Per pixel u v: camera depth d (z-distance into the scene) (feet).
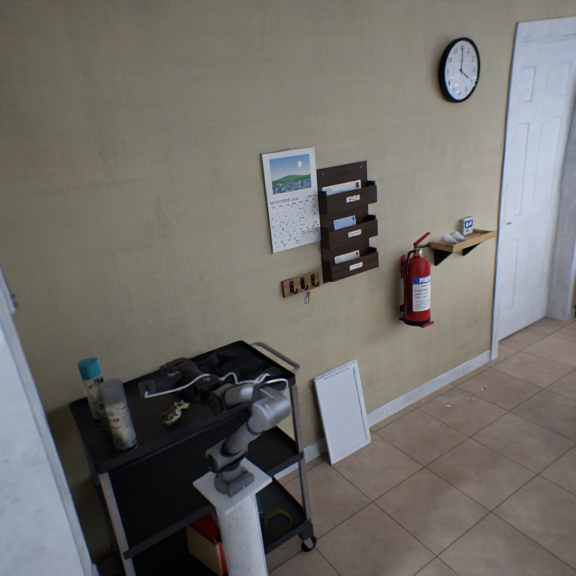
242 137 6.214
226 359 6.257
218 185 6.182
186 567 6.021
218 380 4.177
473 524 6.843
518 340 11.892
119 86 5.256
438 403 9.676
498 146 9.323
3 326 2.451
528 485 7.434
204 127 5.896
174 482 5.880
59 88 4.953
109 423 4.640
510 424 8.842
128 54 5.234
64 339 5.570
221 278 6.539
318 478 7.993
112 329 5.856
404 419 9.280
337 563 6.462
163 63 5.455
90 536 6.393
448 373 10.228
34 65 4.802
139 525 5.300
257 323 7.080
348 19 6.702
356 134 7.273
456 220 9.169
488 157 9.235
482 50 8.388
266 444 6.366
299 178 6.823
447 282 9.499
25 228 5.076
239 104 6.084
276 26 6.121
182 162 5.843
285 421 7.905
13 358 2.519
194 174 5.964
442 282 9.408
